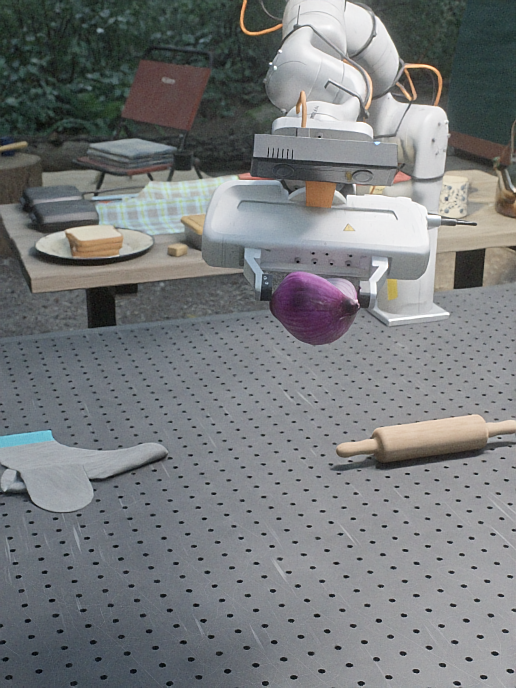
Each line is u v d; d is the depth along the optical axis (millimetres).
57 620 955
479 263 2790
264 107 7253
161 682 875
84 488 1179
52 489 1171
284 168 892
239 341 1630
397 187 1655
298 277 866
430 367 1530
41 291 2111
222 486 1192
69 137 6623
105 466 1216
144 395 1434
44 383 1473
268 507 1149
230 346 1610
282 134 932
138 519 1123
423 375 1502
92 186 5727
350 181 906
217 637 932
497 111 6730
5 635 934
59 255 2173
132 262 2187
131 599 986
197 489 1186
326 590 1000
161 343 1622
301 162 885
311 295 856
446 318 1722
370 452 1232
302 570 1032
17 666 894
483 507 1148
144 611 968
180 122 4737
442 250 2390
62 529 1104
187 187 2713
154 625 948
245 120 7210
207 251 920
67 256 2169
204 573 1027
